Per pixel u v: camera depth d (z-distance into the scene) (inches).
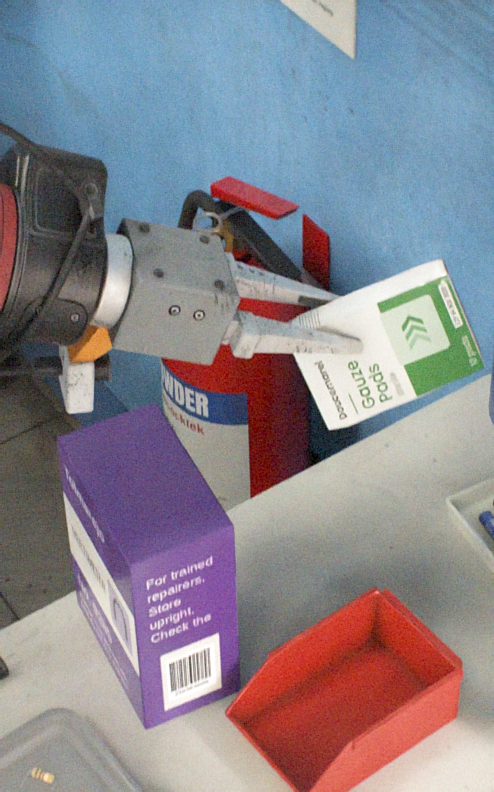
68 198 41.53
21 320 41.22
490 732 49.18
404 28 60.45
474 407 57.56
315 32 65.28
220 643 48.54
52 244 40.90
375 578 52.91
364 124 64.97
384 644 51.02
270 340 43.57
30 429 103.43
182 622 47.30
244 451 71.75
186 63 74.74
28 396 105.14
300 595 52.55
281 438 72.06
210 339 43.30
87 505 47.24
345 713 49.56
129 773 47.79
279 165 71.51
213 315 42.86
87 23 81.30
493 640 51.29
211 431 71.21
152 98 78.75
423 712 48.17
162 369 71.62
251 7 68.43
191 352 43.42
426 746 48.92
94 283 41.31
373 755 47.75
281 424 71.57
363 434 74.62
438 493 55.11
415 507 54.75
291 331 43.98
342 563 53.33
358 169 66.56
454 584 52.70
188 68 74.77
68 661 51.12
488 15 56.31
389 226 66.32
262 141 71.90
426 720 48.52
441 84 59.93
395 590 52.59
